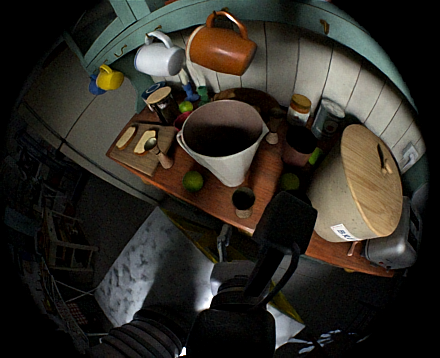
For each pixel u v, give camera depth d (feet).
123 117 2.224
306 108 1.037
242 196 0.948
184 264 1.080
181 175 1.406
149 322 0.658
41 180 4.074
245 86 1.503
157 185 1.434
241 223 1.125
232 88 1.475
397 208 0.266
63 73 0.607
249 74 1.300
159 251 1.162
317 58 0.658
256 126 0.772
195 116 0.829
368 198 0.383
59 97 0.806
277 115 1.091
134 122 2.020
